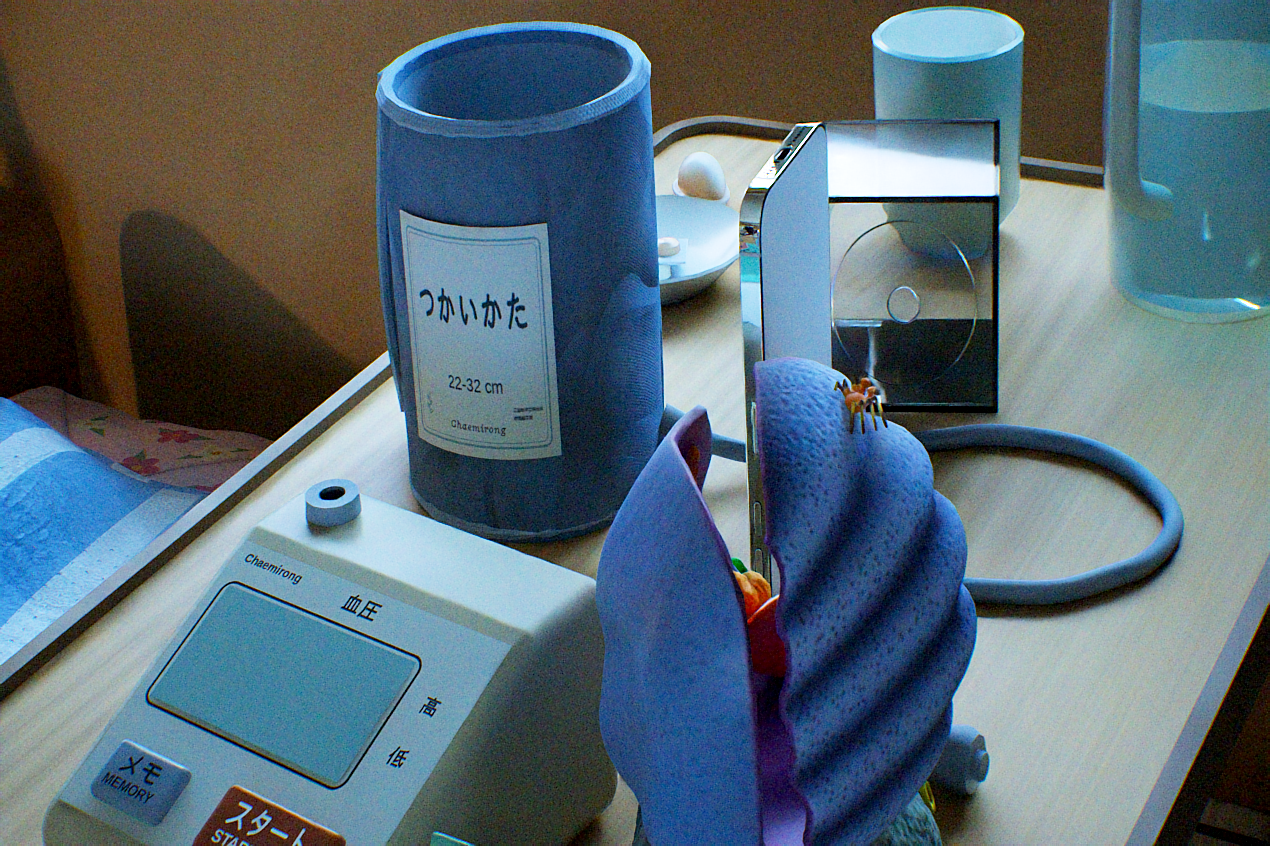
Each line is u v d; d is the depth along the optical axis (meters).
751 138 1.219
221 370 1.816
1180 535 0.848
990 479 0.901
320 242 1.725
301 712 0.694
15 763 0.785
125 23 1.751
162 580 0.880
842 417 0.621
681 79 1.526
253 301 1.777
